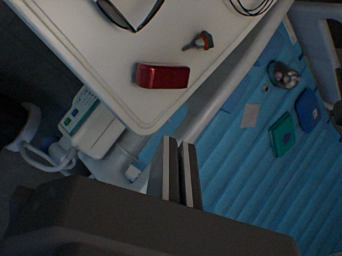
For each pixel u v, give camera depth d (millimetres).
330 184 1947
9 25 1248
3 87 1309
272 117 1454
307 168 1851
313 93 1503
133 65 554
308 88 1497
